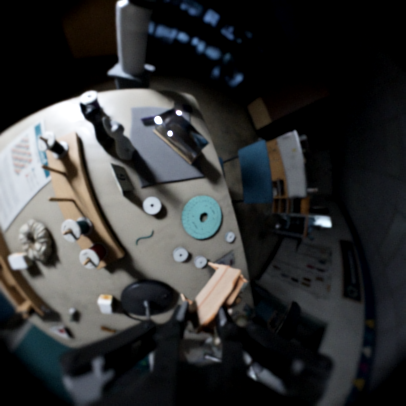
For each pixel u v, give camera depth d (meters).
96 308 0.092
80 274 0.092
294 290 1.399
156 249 0.222
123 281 0.160
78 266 0.093
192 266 0.284
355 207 1.544
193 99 0.255
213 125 1.175
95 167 0.128
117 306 0.133
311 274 1.424
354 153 1.207
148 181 0.206
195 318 0.059
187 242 0.275
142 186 0.198
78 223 0.087
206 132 0.298
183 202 0.265
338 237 1.760
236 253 0.413
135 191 0.191
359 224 1.238
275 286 1.742
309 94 0.631
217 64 1.165
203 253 0.309
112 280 0.143
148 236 0.211
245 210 1.624
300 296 1.197
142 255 0.199
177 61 0.652
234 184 1.438
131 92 0.133
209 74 1.057
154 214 0.220
